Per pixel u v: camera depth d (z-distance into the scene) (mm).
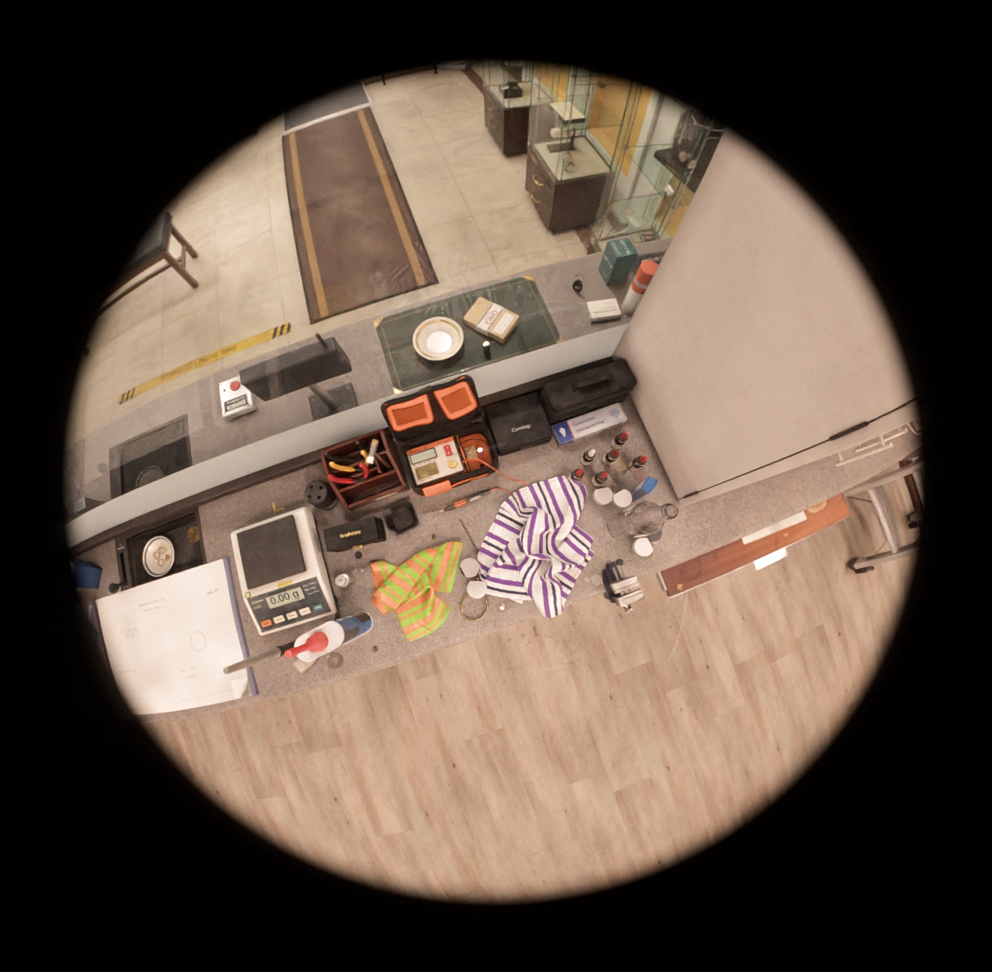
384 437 818
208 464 765
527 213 2318
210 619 821
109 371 2134
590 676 1701
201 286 2254
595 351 884
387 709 1679
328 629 668
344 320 2151
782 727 1610
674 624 1745
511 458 905
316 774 1607
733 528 858
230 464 802
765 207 379
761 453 549
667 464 846
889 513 1552
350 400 935
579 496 868
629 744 1625
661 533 834
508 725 1658
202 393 962
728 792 1547
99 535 850
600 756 1616
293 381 753
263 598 774
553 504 877
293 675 799
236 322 2173
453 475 846
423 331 967
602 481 833
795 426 468
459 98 2667
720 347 558
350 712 1677
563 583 835
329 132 2596
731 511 867
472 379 786
